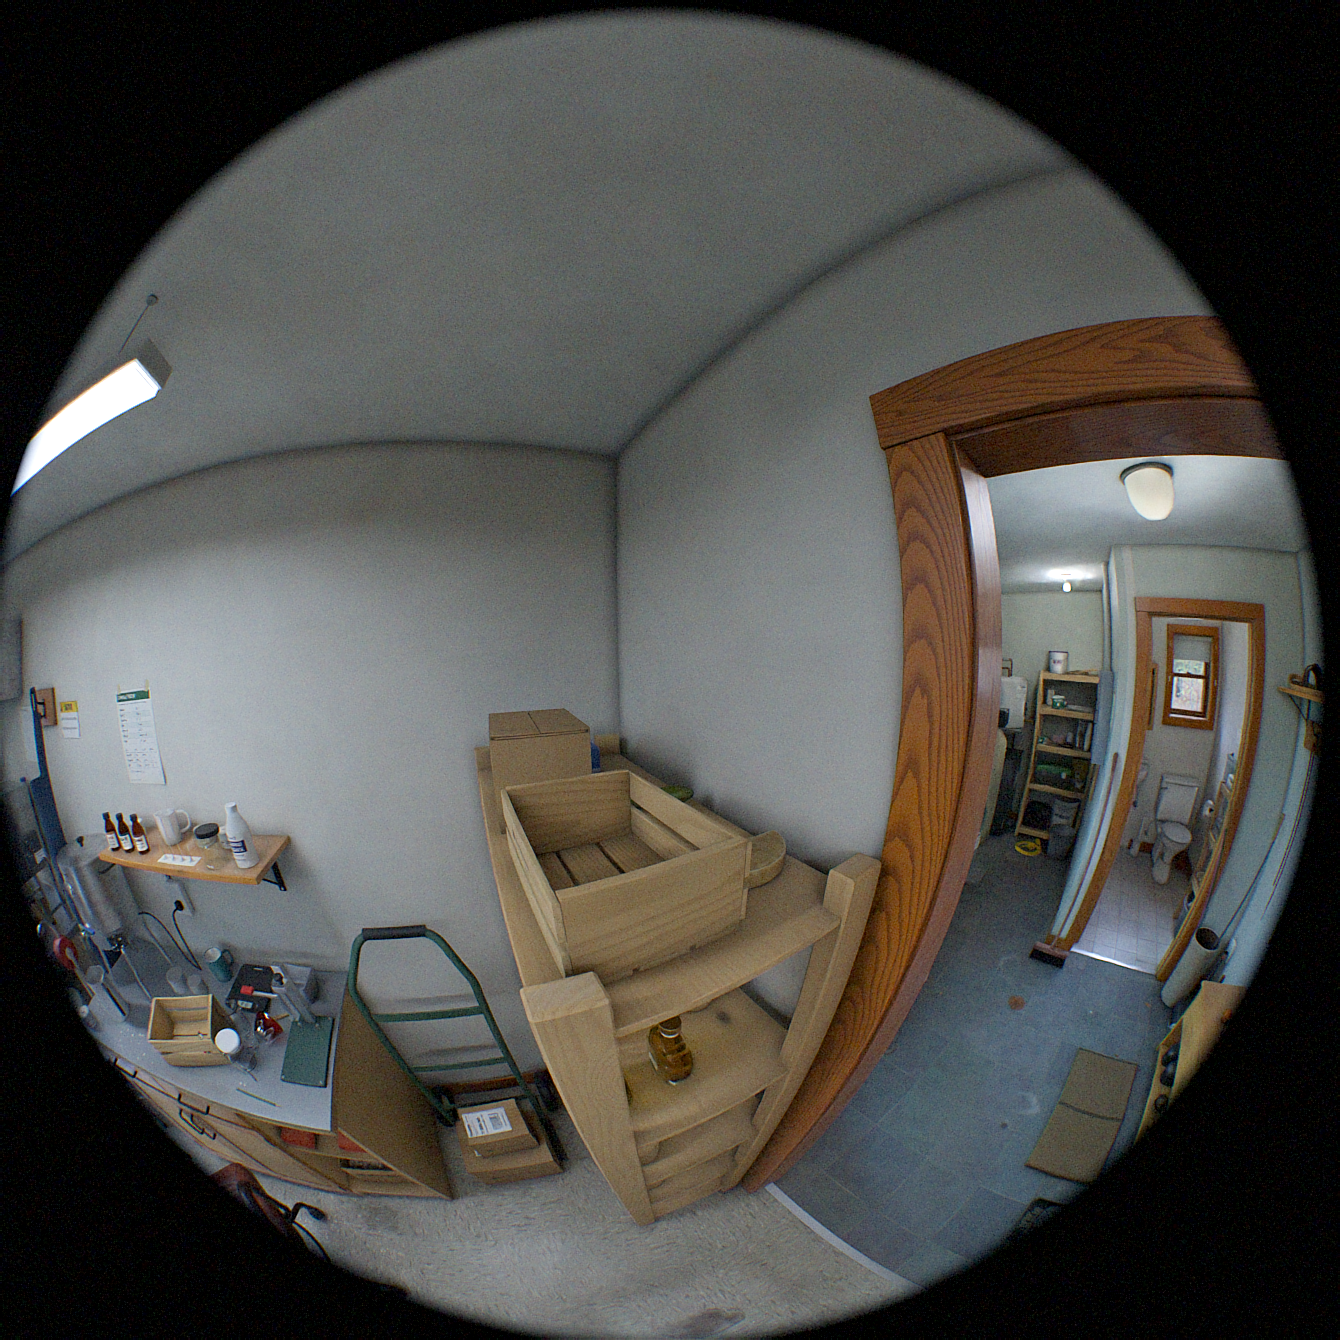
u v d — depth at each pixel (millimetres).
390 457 740
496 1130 542
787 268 327
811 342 390
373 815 786
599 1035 202
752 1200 400
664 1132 271
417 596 822
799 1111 394
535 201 201
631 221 257
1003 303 146
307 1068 303
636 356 578
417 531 804
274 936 591
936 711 315
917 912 313
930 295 214
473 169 122
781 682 537
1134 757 874
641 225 265
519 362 557
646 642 918
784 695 533
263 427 447
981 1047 754
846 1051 351
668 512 790
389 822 807
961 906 1849
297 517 637
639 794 522
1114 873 1293
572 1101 193
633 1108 314
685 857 305
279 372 325
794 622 507
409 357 457
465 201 171
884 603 379
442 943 691
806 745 498
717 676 675
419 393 577
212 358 175
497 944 947
